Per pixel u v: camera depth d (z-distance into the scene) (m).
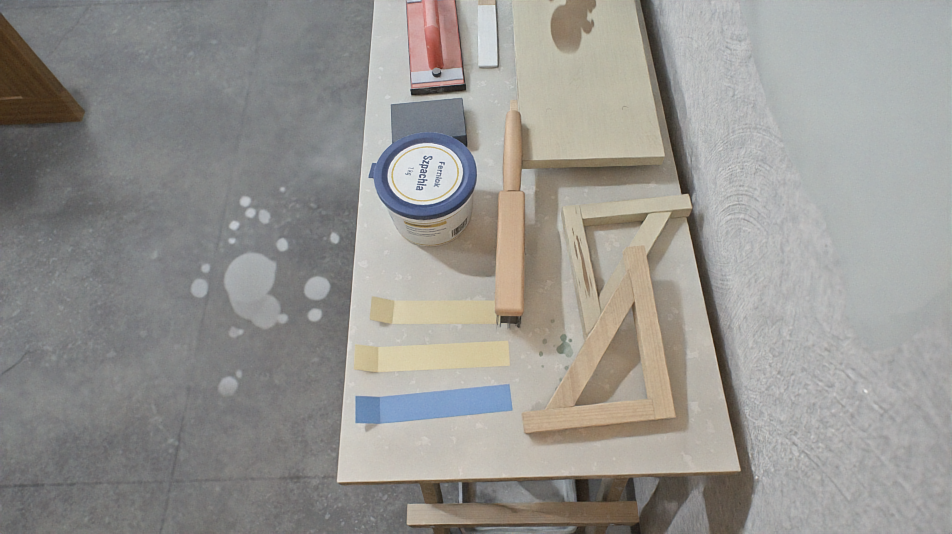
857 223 0.455
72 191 1.739
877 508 0.452
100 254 1.640
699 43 0.784
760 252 0.631
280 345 1.502
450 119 0.846
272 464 1.371
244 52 1.971
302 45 1.977
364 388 0.700
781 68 0.562
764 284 0.624
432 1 0.896
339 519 1.313
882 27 0.419
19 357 1.511
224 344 1.508
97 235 1.668
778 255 0.592
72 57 1.988
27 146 1.822
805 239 0.541
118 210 1.704
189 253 1.631
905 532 0.422
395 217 0.739
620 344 0.713
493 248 0.778
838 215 0.482
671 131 0.914
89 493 1.356
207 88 1.904
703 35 0.769
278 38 1.995
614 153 0.788
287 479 1.355
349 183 1.719
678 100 0.876
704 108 0.775
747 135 0.652
